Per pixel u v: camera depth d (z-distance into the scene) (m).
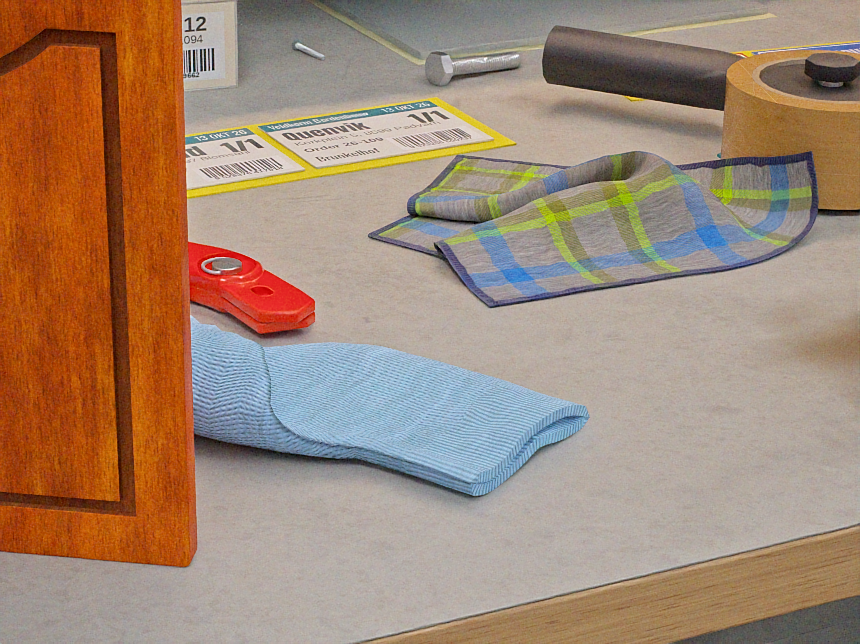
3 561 0.724
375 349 0.853
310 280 0.950
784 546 0.746
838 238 1.006
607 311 0.924
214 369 0.798
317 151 1.097
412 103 1.171
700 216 0.987
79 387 0.701
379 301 0.930
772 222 1.018
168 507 0.714
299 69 1.234
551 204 0.985
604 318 0.917
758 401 0.845
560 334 0.901
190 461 0.711
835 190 1.025
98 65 0.657
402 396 0.823
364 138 1.117
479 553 0.734
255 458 0.795
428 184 1.064
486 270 0.953
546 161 1.097
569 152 1.110
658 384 0.858
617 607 0.722
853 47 1.282
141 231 0.676
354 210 1.029
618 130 1.144
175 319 0.687
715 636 0.802
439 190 1.047
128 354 0.697
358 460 0.795
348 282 0.949
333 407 0.816
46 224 0.680
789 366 0.876
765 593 0.749
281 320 0.883
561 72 1.156
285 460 0.794
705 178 1.056
